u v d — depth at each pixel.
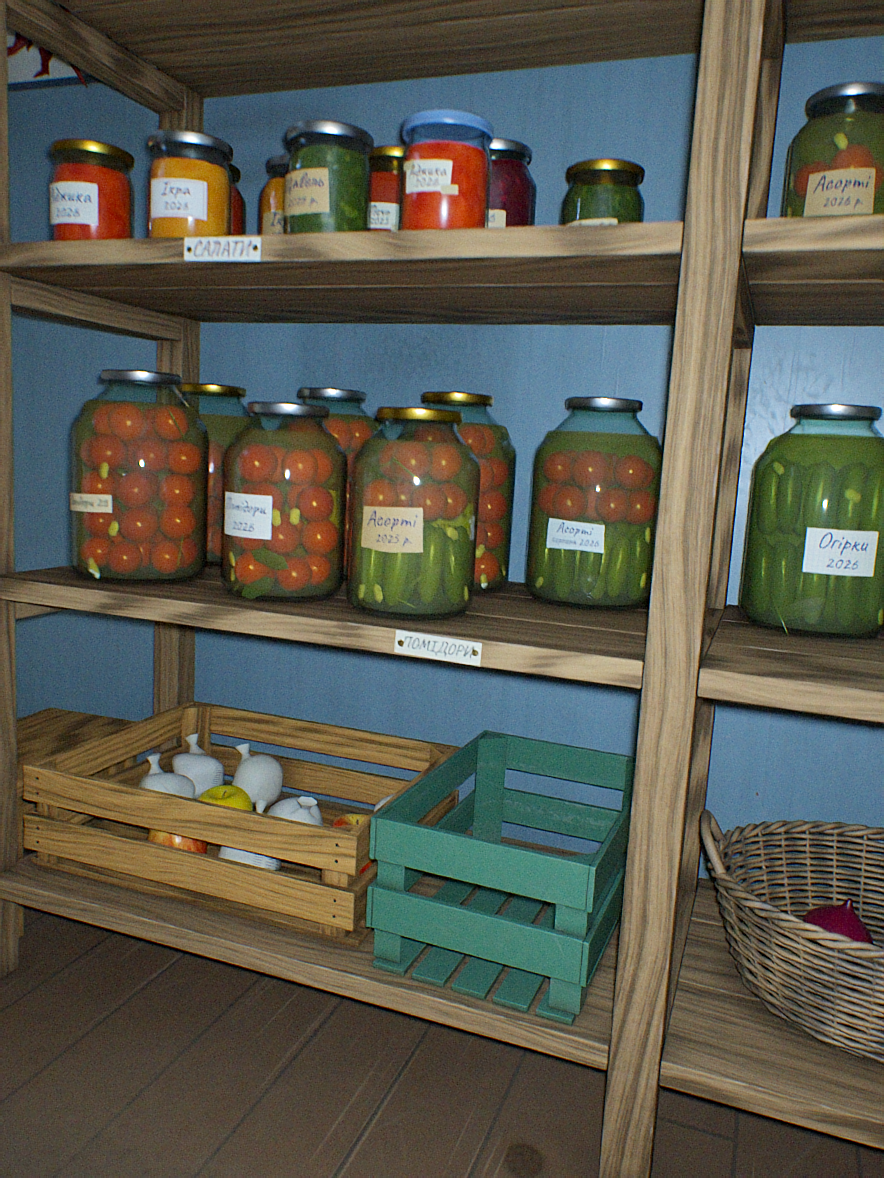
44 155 1.449
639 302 0.967
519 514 1.246
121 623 1.505
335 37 1.085
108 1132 0.883
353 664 1.363
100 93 1.400
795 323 1.052
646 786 0.791
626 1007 0.821
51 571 1.087
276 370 1.350
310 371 1.331
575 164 1.015
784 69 1.071
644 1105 0.826
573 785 1.264
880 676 0.774
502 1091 0.969
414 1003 0.899
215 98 1.333
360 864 0.958
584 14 0.994
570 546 1.016
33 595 1.008
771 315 1.006
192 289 1.049
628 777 1.145
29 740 1.316
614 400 1.017
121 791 1.040
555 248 0.765
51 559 1.541
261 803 1.112
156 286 1.045
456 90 1.208
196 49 1.141
